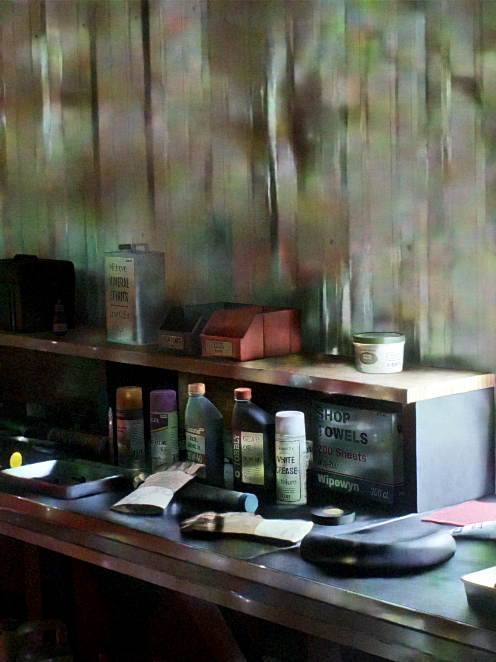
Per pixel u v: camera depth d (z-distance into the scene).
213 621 2.980
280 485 3.189
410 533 2.927
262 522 2.938
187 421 3.395
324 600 2.595
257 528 2.911
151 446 3.550
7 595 4.865
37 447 3.749
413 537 2.895
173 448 3.537
